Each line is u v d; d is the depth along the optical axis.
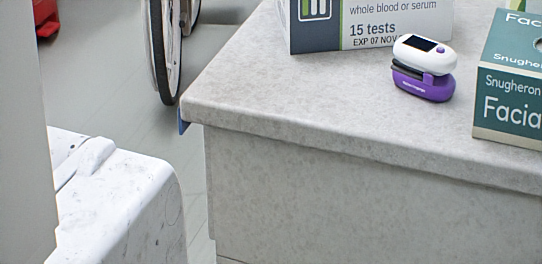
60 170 1.433
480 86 0.617
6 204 0.608
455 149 0.621
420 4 0.760
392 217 0.671
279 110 0.676
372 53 0.760
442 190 0.644
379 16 0.758
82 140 1.521
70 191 1.382
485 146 0.624
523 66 0.610
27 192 0.632
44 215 0.659
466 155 0.616
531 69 0.606
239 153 0.708
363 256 0.697
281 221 0.717
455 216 0.648
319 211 0.698
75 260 1.231
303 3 0.742
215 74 0.732
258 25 0.817
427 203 0.654
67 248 1.255
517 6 0.759
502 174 0.608
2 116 0.590
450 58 0.669
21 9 0.596
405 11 0.760
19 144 0.615
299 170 0.690
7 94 0.593
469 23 0.813
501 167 0.606
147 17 2.176
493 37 0.653
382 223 0.677
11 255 0.621
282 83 0.715
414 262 0.679
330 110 0.674
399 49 0.689
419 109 0.673
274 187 0.707
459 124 0.651
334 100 0.688
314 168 0.684
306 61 0.749
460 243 0.655
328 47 0.762
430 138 0.635
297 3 0.741
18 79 0.604
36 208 0.647
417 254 0.675
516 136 0.619
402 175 0.653
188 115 0.702
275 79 0.721
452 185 0.639
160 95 2.312
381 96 0.692
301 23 0.749
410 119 0.660
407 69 0.693
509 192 0.622
